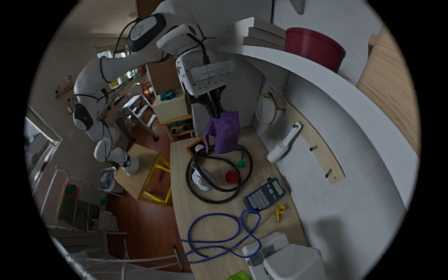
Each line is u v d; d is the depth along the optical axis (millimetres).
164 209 870
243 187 423
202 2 108
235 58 320
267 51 89
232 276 132
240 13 160
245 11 152
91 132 189
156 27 83
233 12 156
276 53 78
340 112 131
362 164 70
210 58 177
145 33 80
